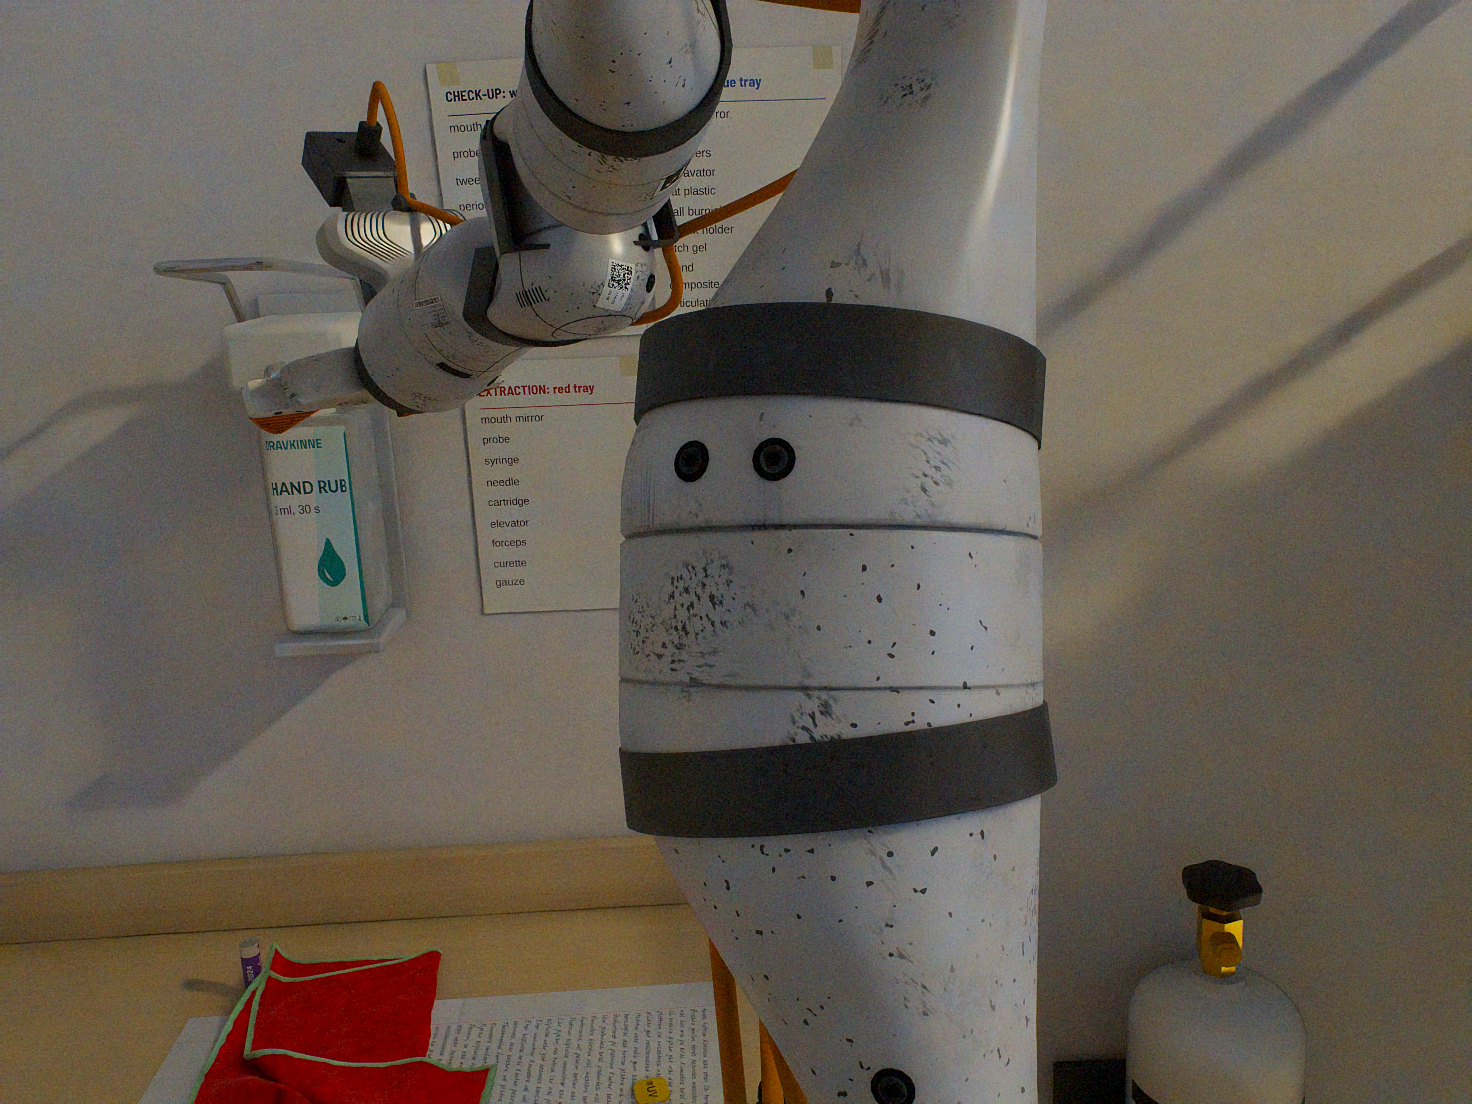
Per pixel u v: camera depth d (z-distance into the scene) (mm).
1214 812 1159
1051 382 1058
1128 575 1101
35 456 1056
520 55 986
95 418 1049
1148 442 1072
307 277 1024
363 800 1139
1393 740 1145
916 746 242
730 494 249
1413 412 1071
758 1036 964
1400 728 1142
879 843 241
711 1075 923
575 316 570
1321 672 1127
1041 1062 1220
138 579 1084
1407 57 1001
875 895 241
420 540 1080
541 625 1101
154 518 1071
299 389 725
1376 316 1050
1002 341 258
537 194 507
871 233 257
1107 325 1047
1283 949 1195
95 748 1121
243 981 1068
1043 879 1172
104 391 1044
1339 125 1012
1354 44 998
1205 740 1141
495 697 1117
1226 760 1146
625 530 276
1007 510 257
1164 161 1016
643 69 410
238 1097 912
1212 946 1057
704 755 249
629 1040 966
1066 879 1173
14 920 1138
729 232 1021
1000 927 252
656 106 429
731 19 983
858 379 246
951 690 247
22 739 1117
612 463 1065
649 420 272
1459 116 1013
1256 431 1072
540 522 1077
